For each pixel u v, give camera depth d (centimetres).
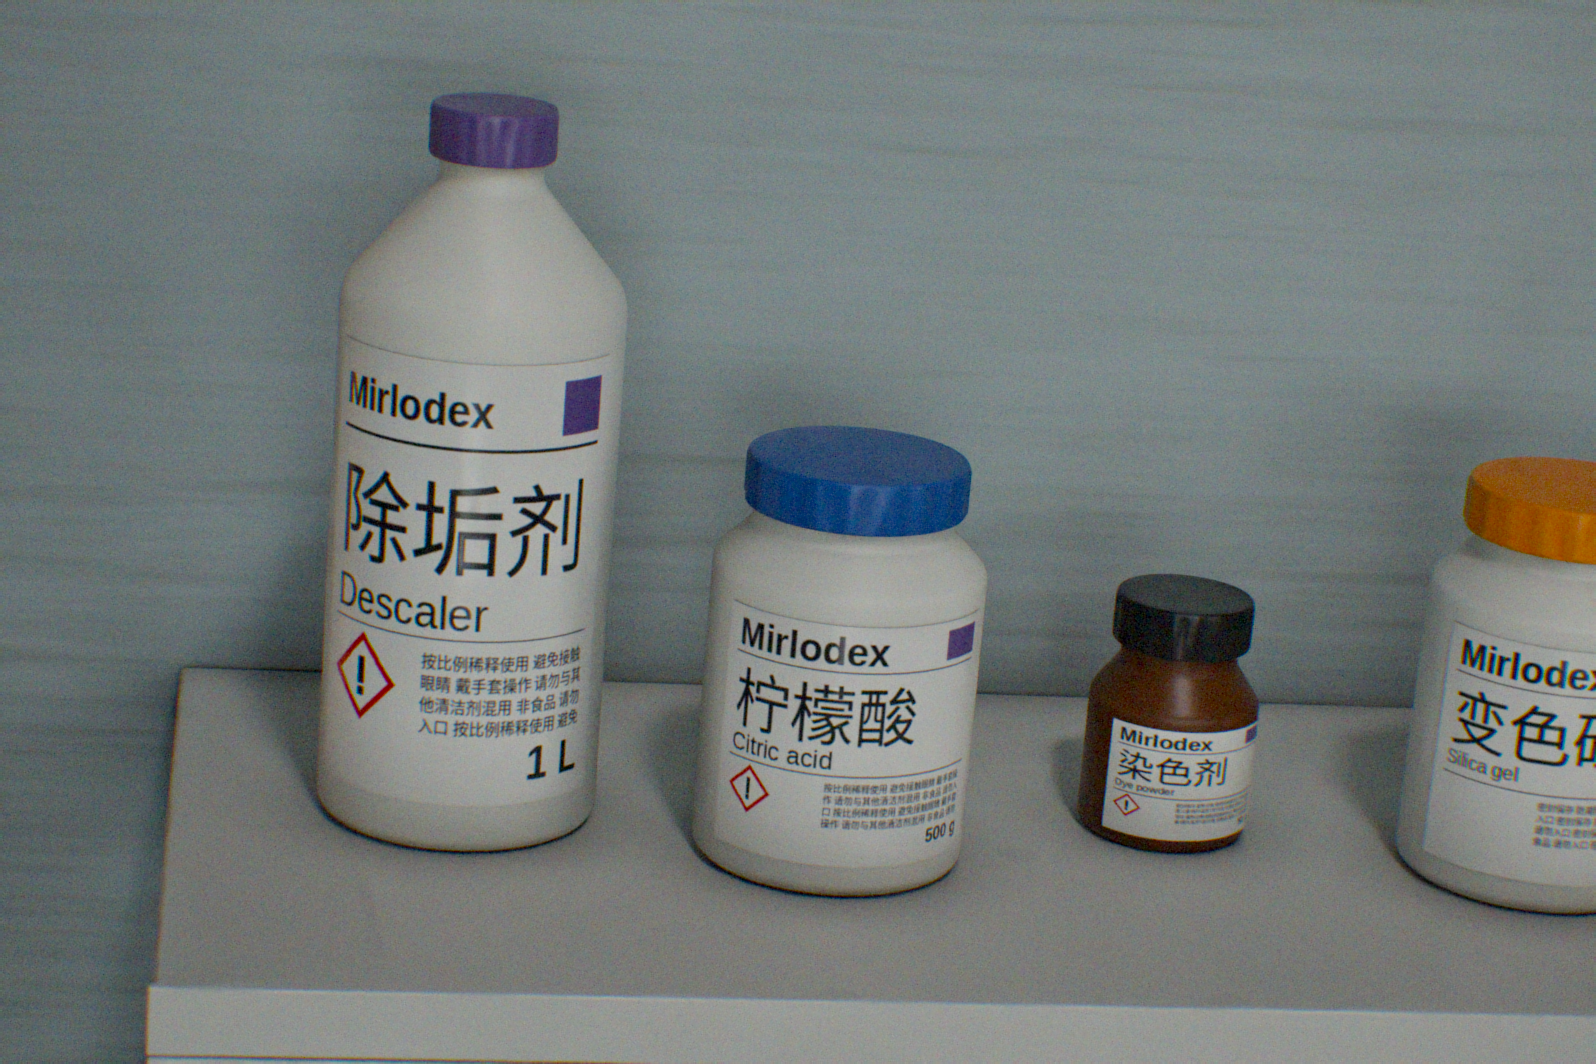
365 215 125.7
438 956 106.8
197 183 124.6
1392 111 129.4
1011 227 128.8
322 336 126.7
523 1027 100.1
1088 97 127.8
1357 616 134.8
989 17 126.6
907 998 101.7
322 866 112.6
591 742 116.5
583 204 126.5
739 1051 101.2
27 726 129.3
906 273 128.8
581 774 116.1
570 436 111.6
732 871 114.4
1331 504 133.4
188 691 126.7
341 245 125.8
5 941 131.5
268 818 116.1
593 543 113.8
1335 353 131.8
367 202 125.5
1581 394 133.5
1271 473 132.8
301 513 128.4
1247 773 120.0
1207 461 132.3
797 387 129.5
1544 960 113.4
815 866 113.0
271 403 127.1
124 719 129.7
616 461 114.8
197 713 124.7
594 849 115.8
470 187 111.2
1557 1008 109.9
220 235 125.2
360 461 112.0
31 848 130.6
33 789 130.0
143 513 127.6
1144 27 127.4
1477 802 116.5
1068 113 127.9
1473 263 131.5
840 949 109.7
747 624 112.0
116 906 131.7
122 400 126.4
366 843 114.7
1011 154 128.1
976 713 131.2
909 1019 101.6
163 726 129.9
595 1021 100.3
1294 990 109.6
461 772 113.4
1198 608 118.2
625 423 129.0
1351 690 135.6
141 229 124.8
